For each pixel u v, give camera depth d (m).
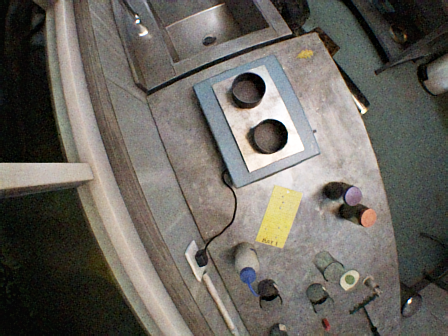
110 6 0.598
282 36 0.608
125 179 0.388
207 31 0.891
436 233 1.302
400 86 1.322
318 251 0.597
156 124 0.643
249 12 0.694
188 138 0.633
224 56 0.633
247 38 0.621
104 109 0.390
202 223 0.636
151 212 0.390
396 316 0.557
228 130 0.509
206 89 0.512
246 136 0.495
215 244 0.634
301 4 0.909
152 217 0.386
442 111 1.260
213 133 0.515
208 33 0.891
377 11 1.115
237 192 0.621
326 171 0.588
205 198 0.632
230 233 0.627
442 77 1.033
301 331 0.608
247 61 0.604
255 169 0.495
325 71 0.576
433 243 1.308
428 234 1.235
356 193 0.460
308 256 0.601
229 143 0.510
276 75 0.491
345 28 1.363
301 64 0.585
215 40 0.887
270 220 0.610
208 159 0.628
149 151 0.517
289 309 0.612
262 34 0.614
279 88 0.491
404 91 1.319
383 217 0.566
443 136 1.271
